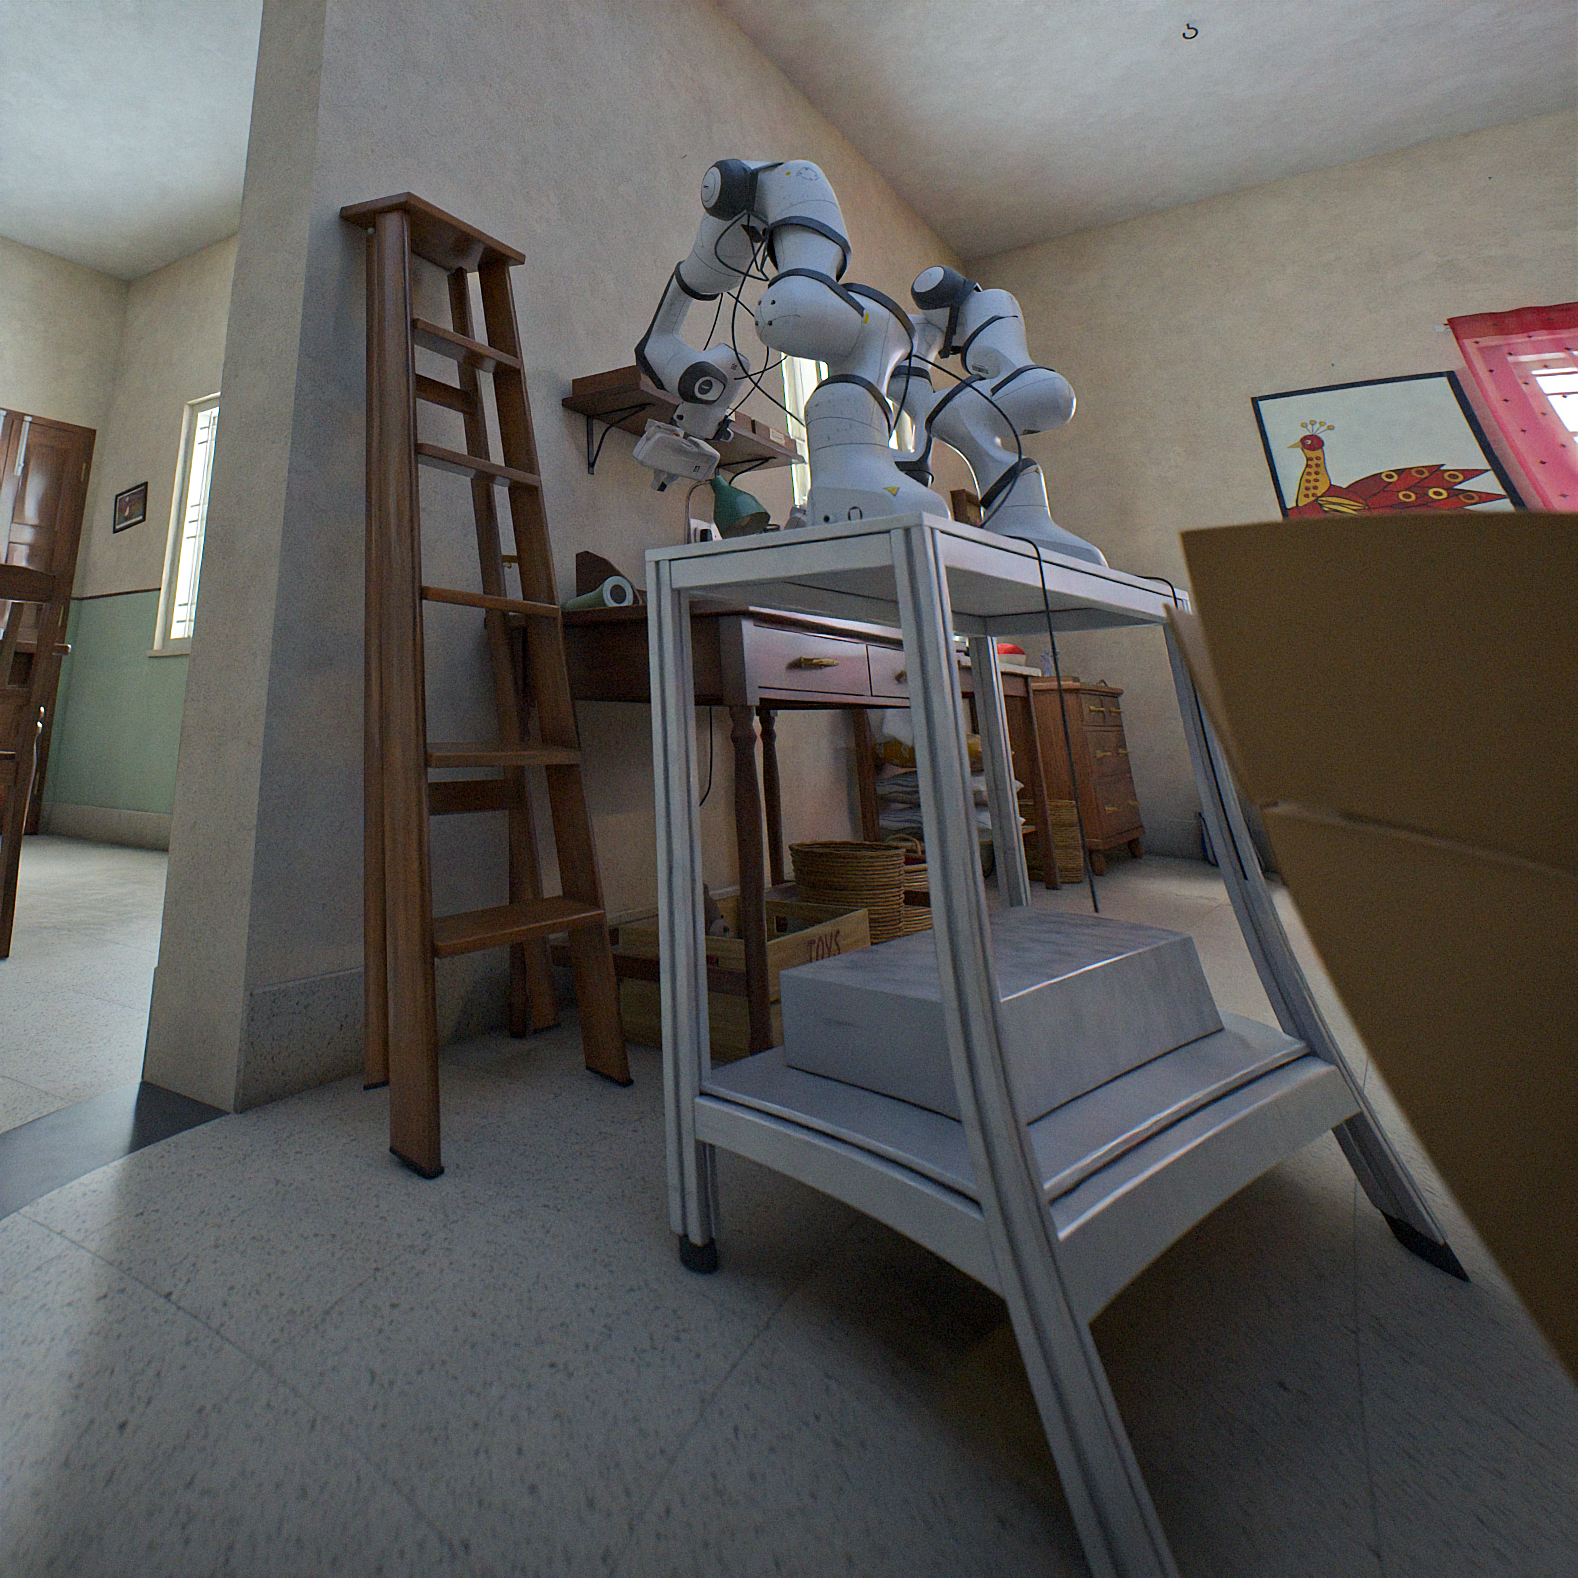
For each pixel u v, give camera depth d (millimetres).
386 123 2254
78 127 4789
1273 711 566
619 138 3081
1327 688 553
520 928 1530
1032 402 1812
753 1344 1024
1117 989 1336
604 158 2983
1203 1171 1164
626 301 2901
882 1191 993
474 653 2101
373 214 2030
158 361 5936
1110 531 5180
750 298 3572
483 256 2184
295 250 2009
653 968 1728
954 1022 975
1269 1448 1103
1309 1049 1553
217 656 1808
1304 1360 1227
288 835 1669
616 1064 1614
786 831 2942
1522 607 518
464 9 2589
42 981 2239
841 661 2102
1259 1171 1254
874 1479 934
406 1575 844
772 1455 931
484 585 1978
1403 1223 1513
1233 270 5148
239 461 1930
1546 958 521
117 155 5020
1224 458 4950
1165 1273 1269
